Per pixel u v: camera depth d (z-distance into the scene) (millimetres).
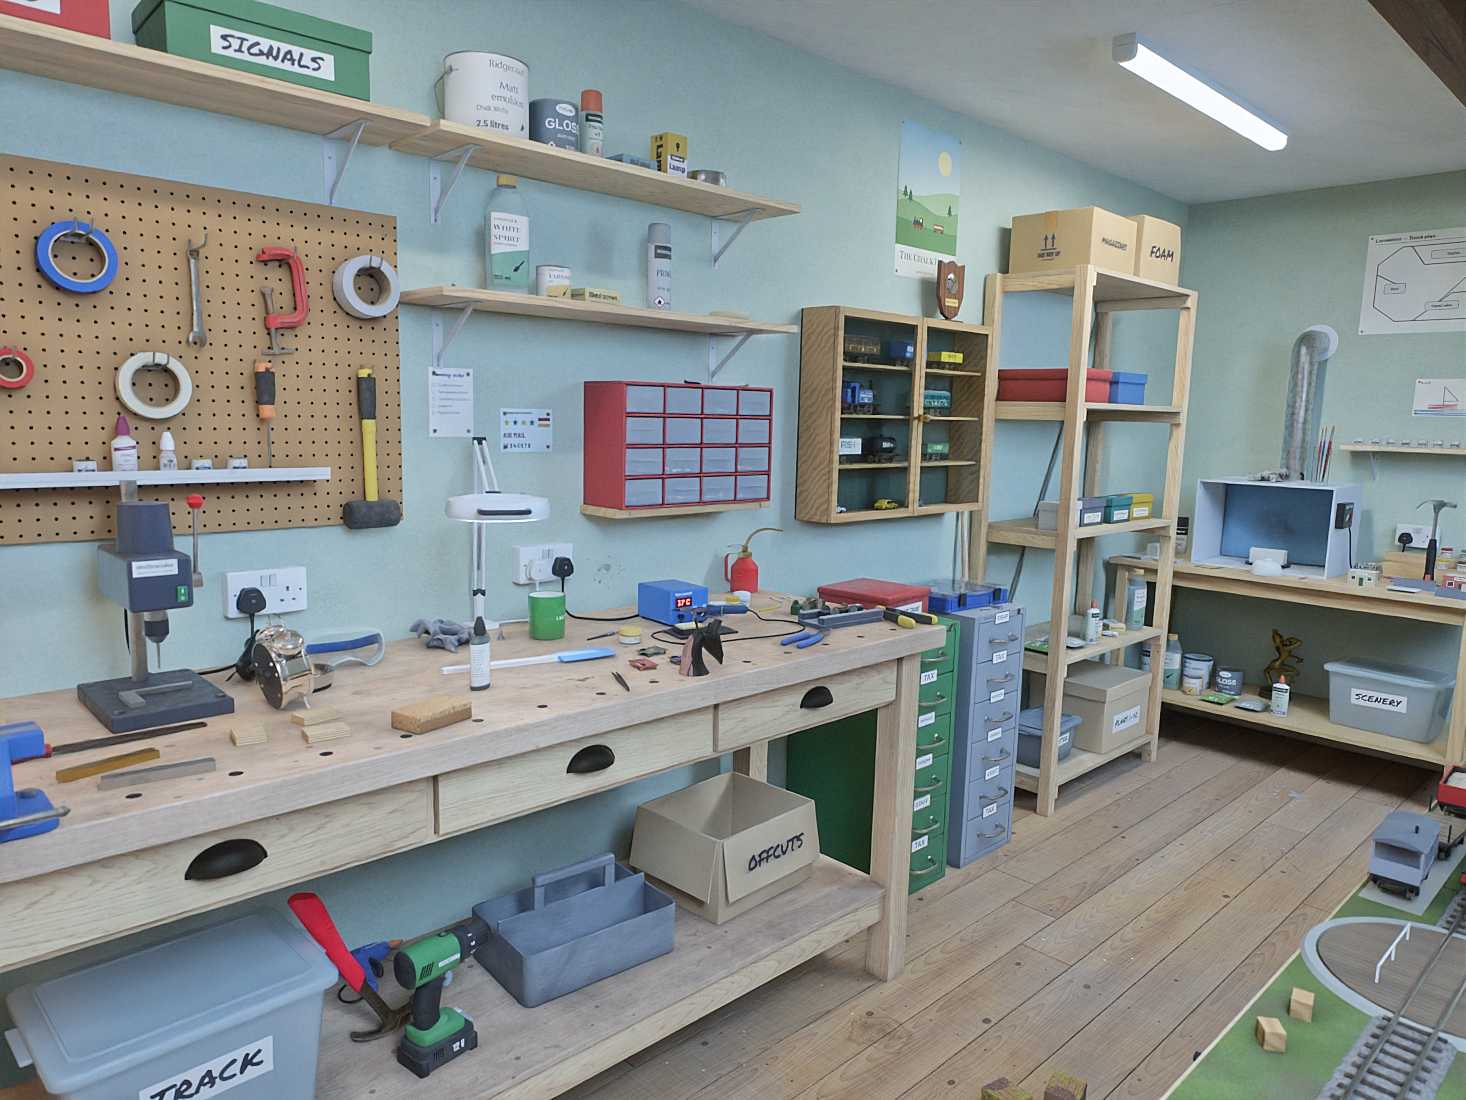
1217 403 4570
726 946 2139
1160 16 2463
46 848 1128
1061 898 2902
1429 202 3929
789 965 2207
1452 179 3870
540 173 2163
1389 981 1095
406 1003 1907
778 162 2740
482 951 2028
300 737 1464
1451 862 1411
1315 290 4243
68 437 1657
